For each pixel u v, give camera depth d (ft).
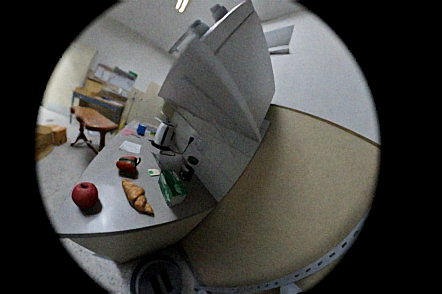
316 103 0.525
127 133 1.638
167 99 1.301
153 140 1.971
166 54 5.189
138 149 1.428
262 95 0.698
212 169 1.570
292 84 0.758
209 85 0.387
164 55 5.158
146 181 0.936
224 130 1.571
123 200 0.524
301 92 0.668
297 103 0.725
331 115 0.390
